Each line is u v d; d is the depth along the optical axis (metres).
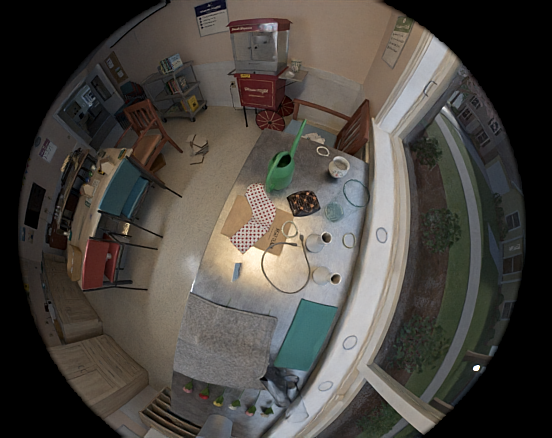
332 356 0.397
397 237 0.477
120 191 0.766
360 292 0.447
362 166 0.627
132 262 1.343
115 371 0.571
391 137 0.608
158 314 1.231
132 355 1.046
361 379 0.326
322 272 0.448
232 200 0.581
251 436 0.300
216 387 0.408
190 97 1.438
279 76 0.930
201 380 0.402
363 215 0.573
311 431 0.262
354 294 0.456
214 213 1.469
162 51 0.677
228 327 0.465
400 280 0.401
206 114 1.820
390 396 0.153
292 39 0.680
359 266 0.525
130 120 0.968
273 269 0.528
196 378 0.403
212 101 1.788
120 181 0.729
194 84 1.321
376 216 0.505
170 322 1.220
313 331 0.470
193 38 0.616
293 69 0.928
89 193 0.707
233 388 0.411
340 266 0.530
